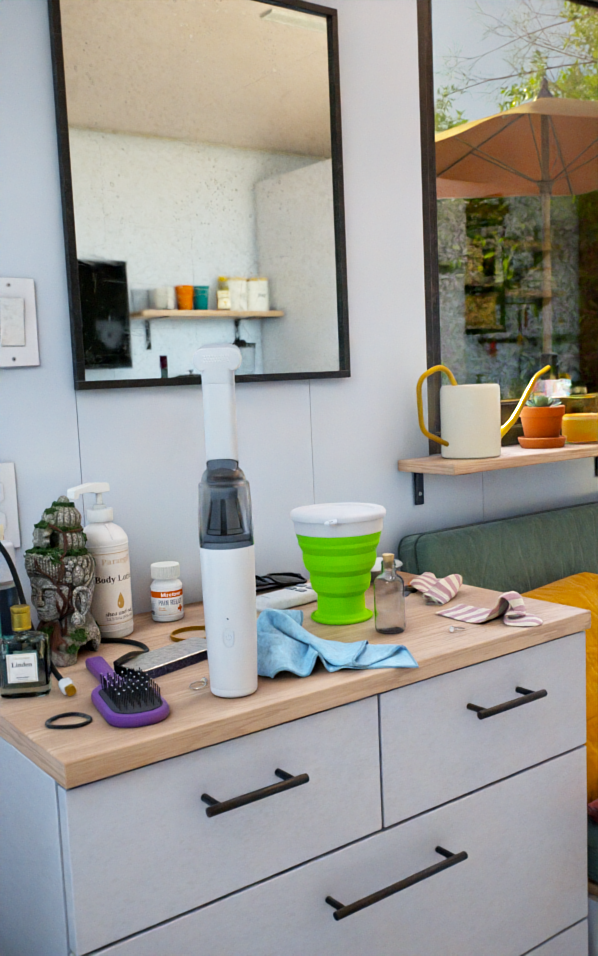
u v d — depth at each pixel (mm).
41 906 936
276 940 1014
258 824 990
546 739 1265
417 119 1646
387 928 1112
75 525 1165
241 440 1473
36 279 1262
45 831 904
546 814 1276
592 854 1391
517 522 1765
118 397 1344
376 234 1608
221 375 971
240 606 985
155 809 915
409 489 1692
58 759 858
